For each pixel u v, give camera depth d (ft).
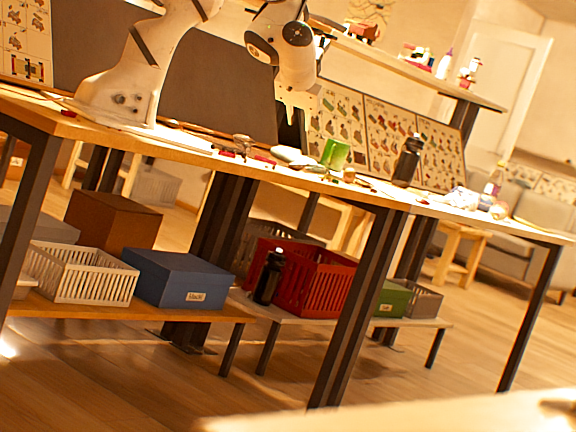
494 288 28.131
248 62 11.247
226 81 10.858
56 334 10.925
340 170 11.731
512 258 27.834
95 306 9.614
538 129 36.455
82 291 9.487
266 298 12.095
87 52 9.203
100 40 9.367
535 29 36.486
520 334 14.816
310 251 13.546
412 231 15.952
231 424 2.077
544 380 17.569
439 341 15.354
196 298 10.771
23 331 10.649
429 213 11.105
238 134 10.177
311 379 12.585
